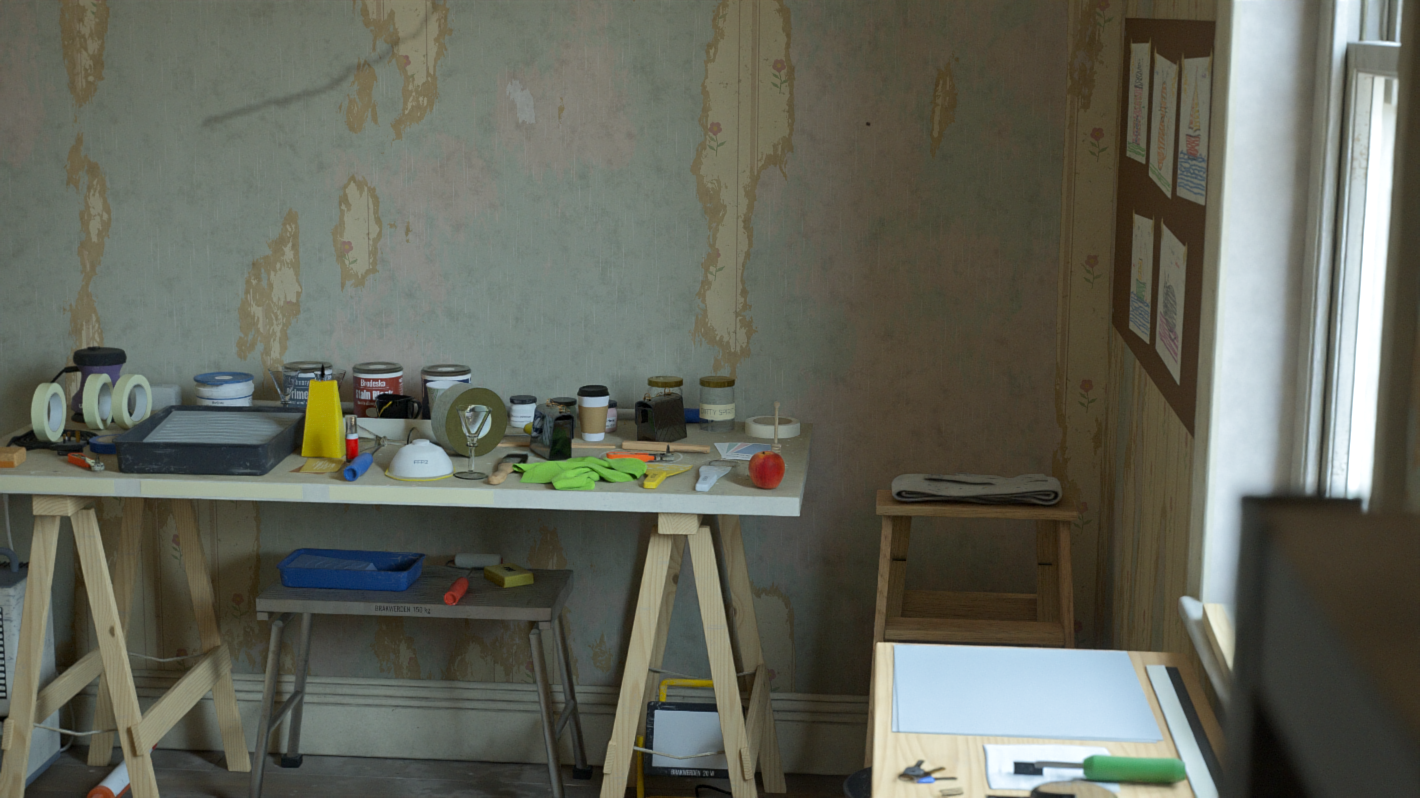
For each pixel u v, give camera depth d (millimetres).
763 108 4457
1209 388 2985
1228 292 2928
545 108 4496
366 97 4524
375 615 4732
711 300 4539
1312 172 2865
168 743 4806
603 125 4492
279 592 4389
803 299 4522
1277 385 2945
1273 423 2955
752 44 4435
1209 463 2974
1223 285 2927
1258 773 627
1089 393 4506
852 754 4672
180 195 4597
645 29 4448
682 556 4510
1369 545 562
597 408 4303
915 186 4459
